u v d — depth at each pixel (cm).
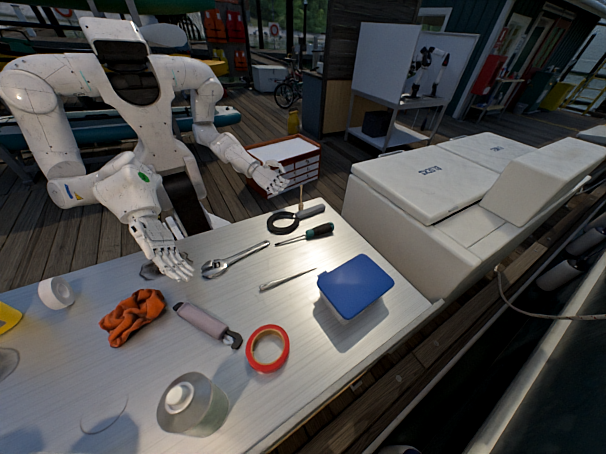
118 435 35.0
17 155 214.9
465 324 131.1
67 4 178.4
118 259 59.5
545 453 58.8
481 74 465.2
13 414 35.8
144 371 41.5
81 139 220.3
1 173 227.2
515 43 501.6
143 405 37.9
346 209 106.9
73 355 42.4
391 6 299.1
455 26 497.7
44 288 44.7
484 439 79.0
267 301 54.0
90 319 47.5
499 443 76.0
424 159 103.9
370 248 70.4
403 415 112.1
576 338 97.3
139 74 67.0
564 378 79.7
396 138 340.1
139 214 47.4
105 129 226.9
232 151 78.9
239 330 48.4
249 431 36.6
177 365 42.6
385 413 108.1
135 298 50.0
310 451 86.3
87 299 50.7
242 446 35.2
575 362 83.0
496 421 83.0
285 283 58.2
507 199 76.7
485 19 453.4
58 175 63.3
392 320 53.0
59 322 46.6
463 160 107.0
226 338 46.9
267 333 47.8
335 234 73.9
